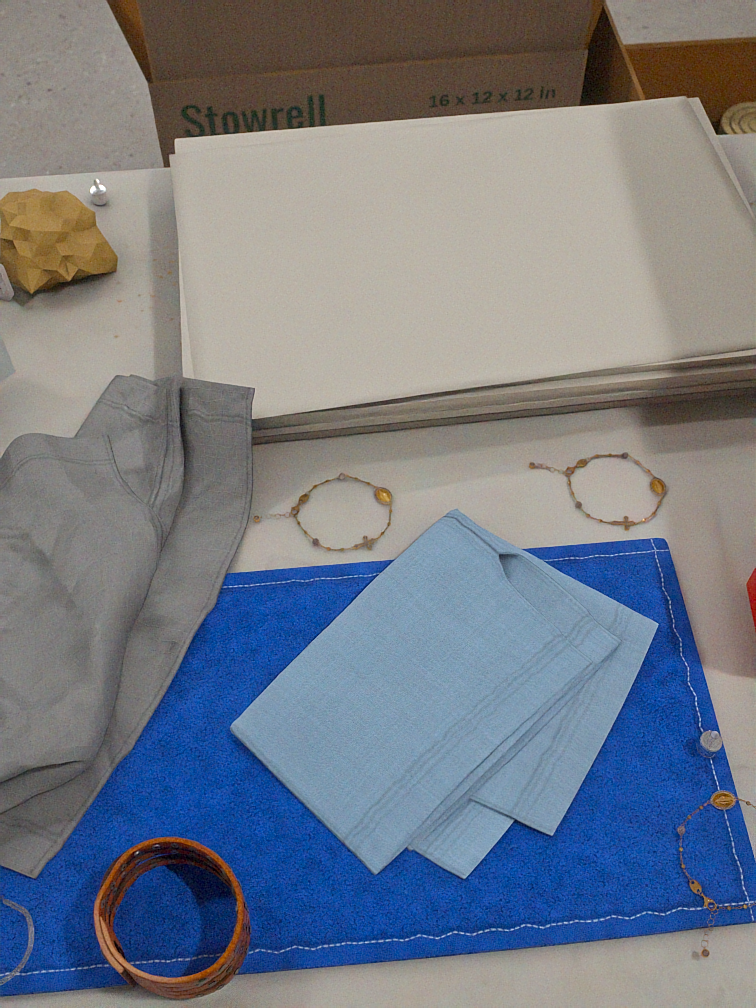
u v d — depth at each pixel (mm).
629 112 795
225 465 635
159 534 608
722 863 525
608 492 651
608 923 510
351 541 632
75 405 688
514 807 536
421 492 651
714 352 665
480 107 1100
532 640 582
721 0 2235
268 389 649
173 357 710
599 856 527
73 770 533
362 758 547
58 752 527
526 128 784
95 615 568
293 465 662
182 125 1073
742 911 512
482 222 729
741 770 556
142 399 671
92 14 2205
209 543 627
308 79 1049
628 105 799
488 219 731
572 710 565
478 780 542
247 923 499
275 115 1077
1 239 722
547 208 737
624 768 552
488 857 527
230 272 703
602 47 1111
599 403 681
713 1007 493
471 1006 494
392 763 545
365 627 580
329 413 650
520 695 564
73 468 636
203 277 701
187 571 614
